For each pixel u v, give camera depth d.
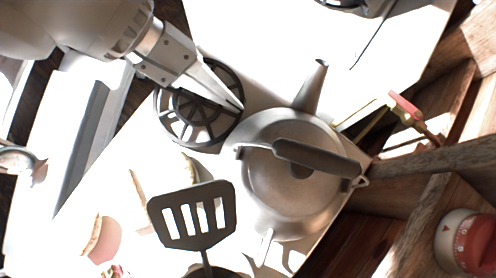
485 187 0.266
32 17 0.203
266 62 0.855
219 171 0.440
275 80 0.924
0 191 1.340
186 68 0.363
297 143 0.265
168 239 0.282
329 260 0.780
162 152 0.534
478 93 0.583
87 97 1.141
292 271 0.501
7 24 0.189
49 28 0.224
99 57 0.287
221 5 0.729
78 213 0.503
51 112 1.121
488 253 0.211
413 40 0.496
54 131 1.106
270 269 0.500
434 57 0.665
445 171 0.304
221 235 0.304
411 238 0.281
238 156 0.375
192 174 0.499
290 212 0.358
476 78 0.610
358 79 0.615
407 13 0.558
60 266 0.480
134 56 0.311
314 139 0.375
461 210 0.261
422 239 0.268
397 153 0.677
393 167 0.449
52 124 1.111
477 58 0.564
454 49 0.597
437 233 0.263
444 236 0.252
